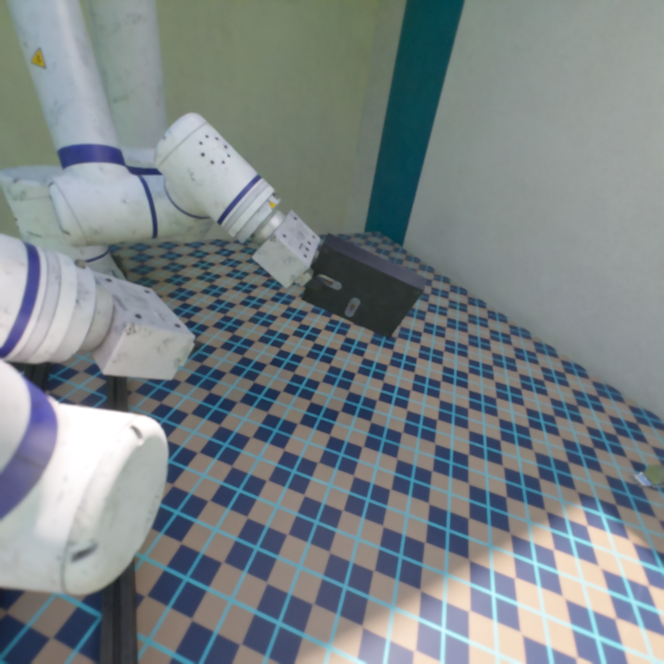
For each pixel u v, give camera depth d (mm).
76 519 169
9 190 670
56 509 169
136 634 385
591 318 1013
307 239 581
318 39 1647
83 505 171
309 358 840
